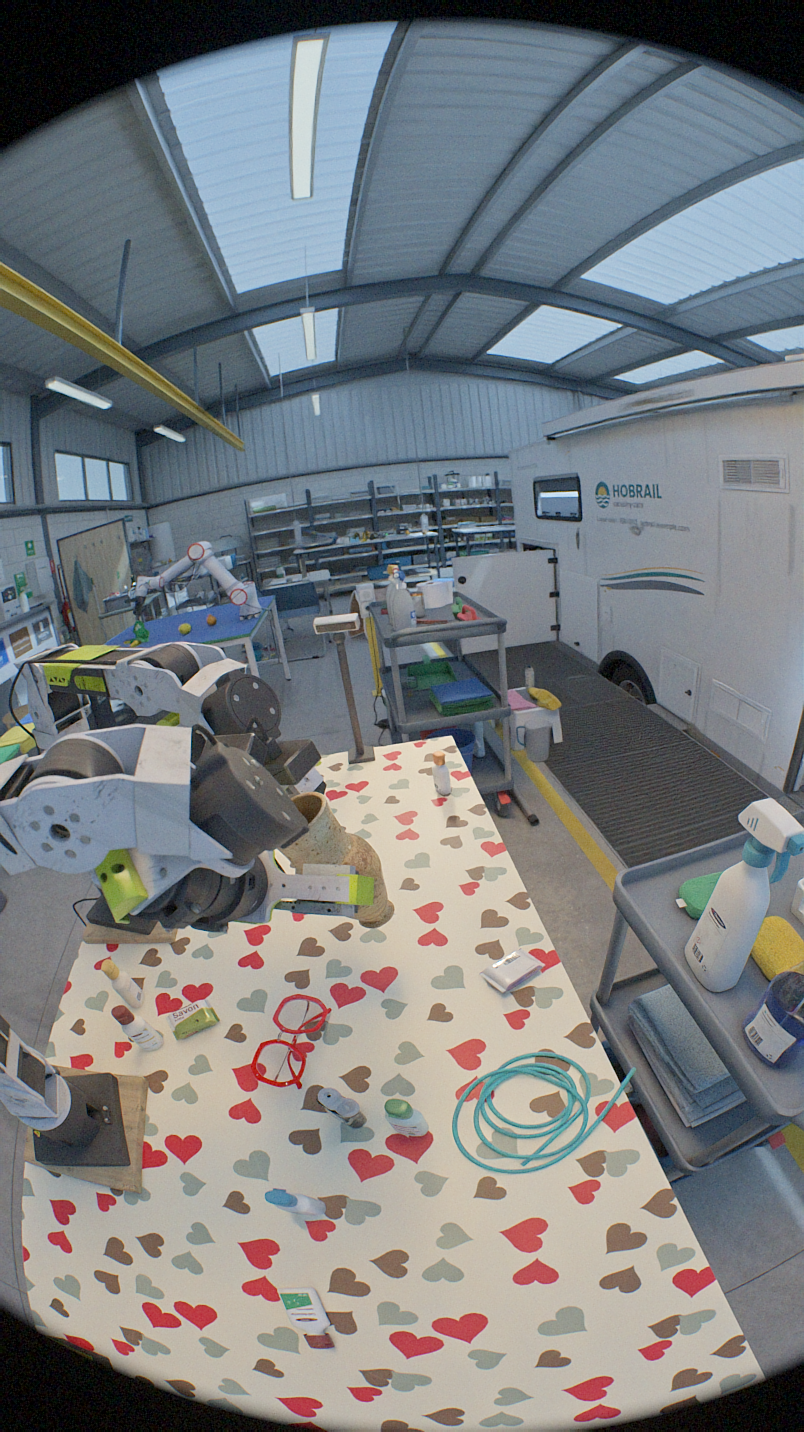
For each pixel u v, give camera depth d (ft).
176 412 24.435
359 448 29.446
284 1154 1.170
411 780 3.506
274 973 2.012
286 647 17.321
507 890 2.452
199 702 1.295
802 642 6.127
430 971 2.013
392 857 2.763
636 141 3.760
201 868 0.828
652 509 8.932
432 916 2.327
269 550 29.374
